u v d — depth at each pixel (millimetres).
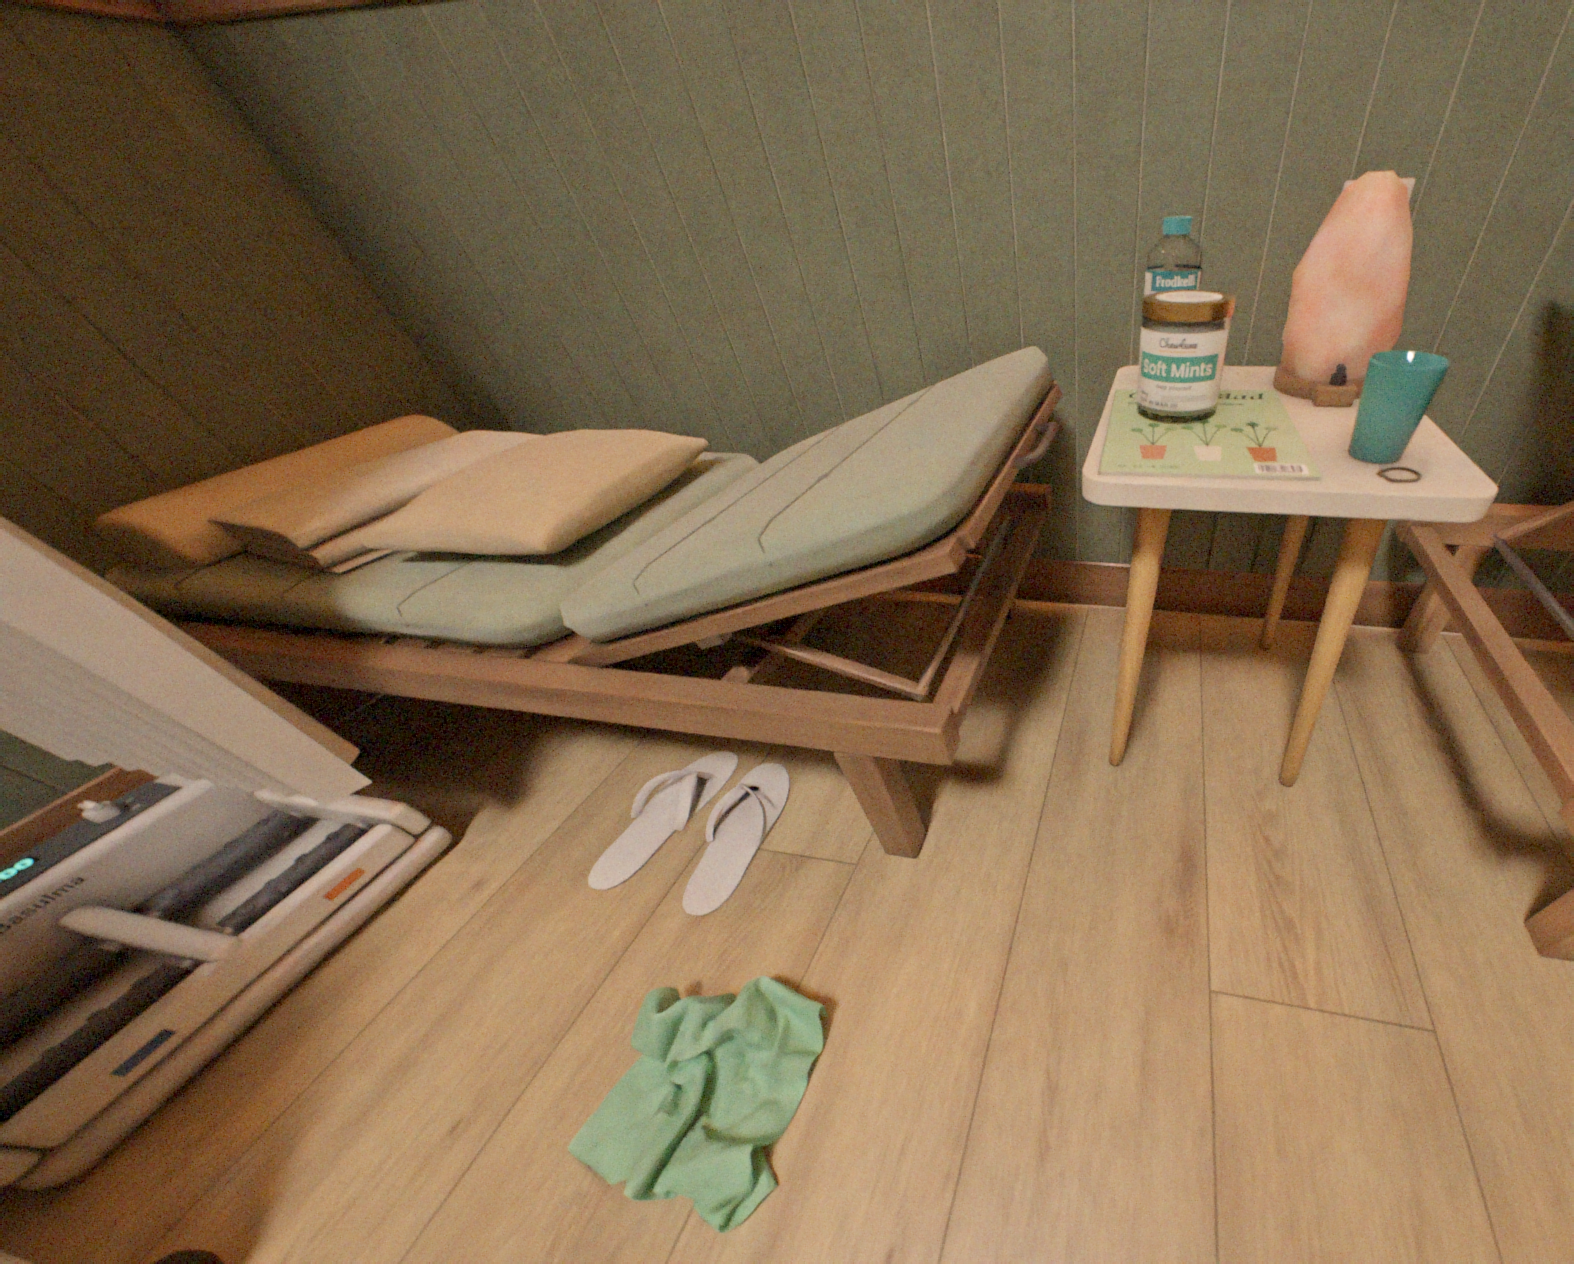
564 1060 598
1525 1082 558
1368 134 647
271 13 743
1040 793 840
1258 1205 497
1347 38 601
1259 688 997
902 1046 598
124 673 482
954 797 840
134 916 632
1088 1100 558
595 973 665
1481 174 654
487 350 1038
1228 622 1147
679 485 884
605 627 595
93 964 618
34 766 730
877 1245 486
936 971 654
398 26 734
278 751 567
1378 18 588
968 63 665
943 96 689
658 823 816
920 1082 574
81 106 718
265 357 884
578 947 689
